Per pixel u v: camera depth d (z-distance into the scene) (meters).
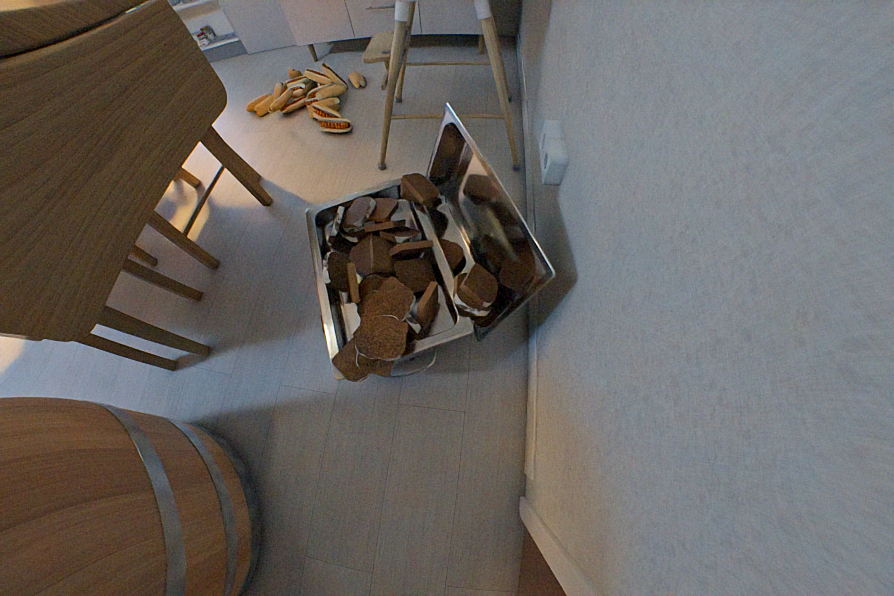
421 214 0.777
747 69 0.128
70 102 0.348
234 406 0.772
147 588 0.300
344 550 0.615
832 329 0.090
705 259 0.192
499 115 0.898
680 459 0.191
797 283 0.108
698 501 0.158
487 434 0.710
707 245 0.190
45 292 0.350
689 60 0.183
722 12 0.141
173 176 0.586
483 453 0.693
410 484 0.673
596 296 0.399
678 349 0.217
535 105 0.936
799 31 0.105
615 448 0.296
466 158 0.725
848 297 0.086
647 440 0.241
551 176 0.601
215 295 0.927
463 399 0.749
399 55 0.765
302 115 1.316
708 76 0.165
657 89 0.243
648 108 0.265
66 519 0.259
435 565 0.594
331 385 0.784
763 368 0.129
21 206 0.316
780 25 0.112
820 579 0.088
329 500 0.665
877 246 0.080
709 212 0.186
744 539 0.112
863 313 0.082
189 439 0.581
